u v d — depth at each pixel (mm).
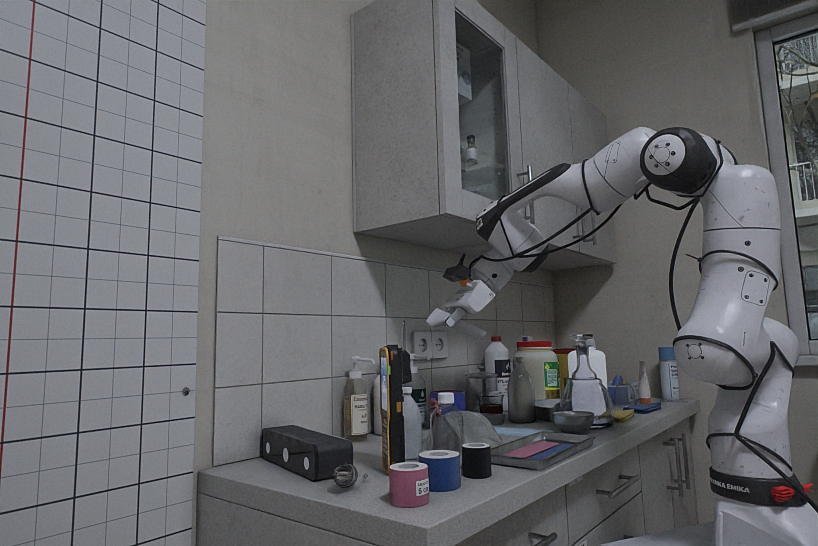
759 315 811
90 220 905
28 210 836
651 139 906
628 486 1232
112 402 902
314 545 791
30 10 867
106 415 893
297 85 1307
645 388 1790
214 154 1109
